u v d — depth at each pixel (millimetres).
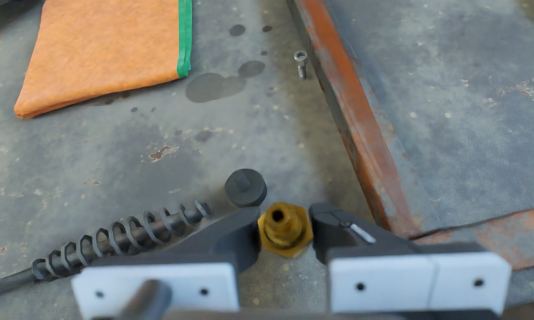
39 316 170
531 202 153
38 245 190
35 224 197
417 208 137
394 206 139
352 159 171
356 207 167
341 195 171
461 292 68
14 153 228
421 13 220
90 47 255
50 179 211
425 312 68
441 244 74
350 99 168
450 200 160
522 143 167
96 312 75
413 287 68
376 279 67
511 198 155
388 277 67
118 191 197
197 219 167
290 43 228
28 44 285
